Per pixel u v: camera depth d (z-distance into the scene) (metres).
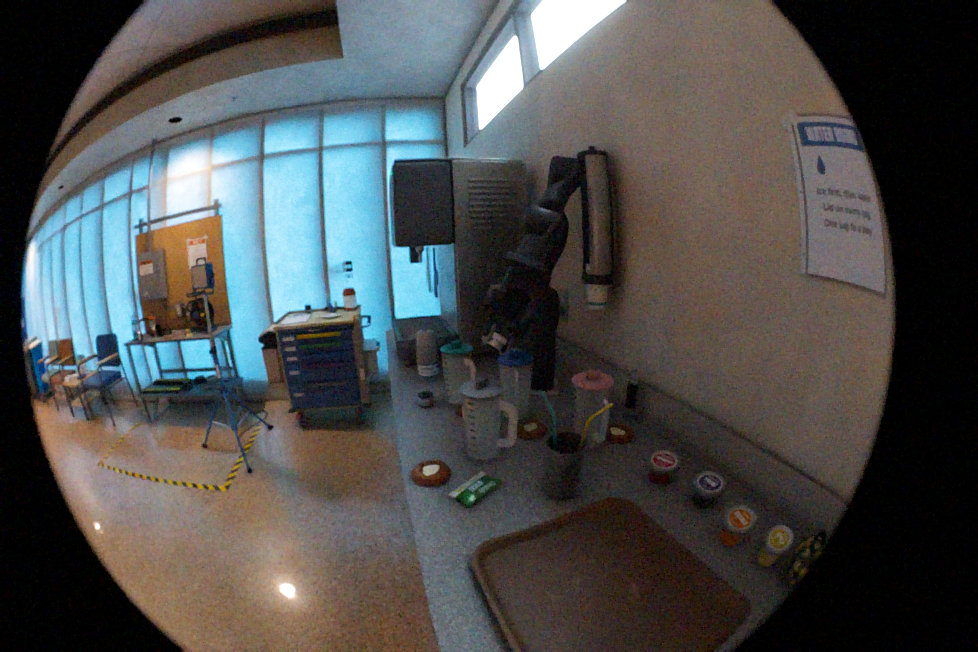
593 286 0.926
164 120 1.851
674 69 0.547
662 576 0.337
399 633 0.878
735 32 0.321
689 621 0.224
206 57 1.585
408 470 0.712
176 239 2.436
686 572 0.324
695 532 0.405
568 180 0.906
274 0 1.432
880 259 0.145
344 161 2.804
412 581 1.174
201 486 1.601
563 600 0.347
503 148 1.684
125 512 1.031
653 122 0.678
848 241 0.237
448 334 1.399
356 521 1.557
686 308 0.682
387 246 3.035
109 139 1.520
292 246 2.836
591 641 0.259
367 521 1.564
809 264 0.341
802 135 0.284
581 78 0.919
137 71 1.318
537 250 0.767
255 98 2.173
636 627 0.258
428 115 2.889
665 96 0.609
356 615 0.949
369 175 2.882
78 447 1.319
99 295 2.277
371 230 2.979
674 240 0.698
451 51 1.983
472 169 1.266
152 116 1.664
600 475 0.637
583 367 1.139
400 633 0.879
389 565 1.265
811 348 0.345
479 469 0.708
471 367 0.972
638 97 0.702
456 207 1.280
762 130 0.379
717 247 0.570
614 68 0.753
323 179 2.789
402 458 0.759
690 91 0.528
